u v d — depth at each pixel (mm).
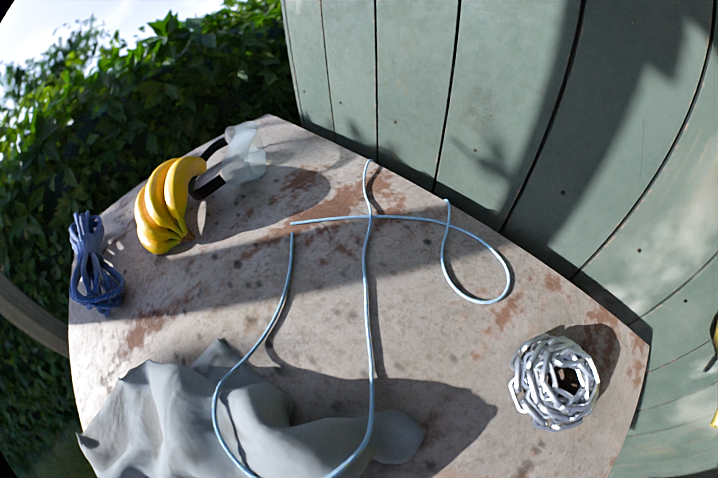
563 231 299
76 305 213
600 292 285
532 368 172
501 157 315
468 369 194
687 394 140
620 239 227
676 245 155
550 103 218
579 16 127
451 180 412
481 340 211
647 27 74
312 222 316
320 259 278
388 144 474
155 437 128
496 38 213
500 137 298
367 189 356
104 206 629
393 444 150
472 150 345
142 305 230
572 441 129
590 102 180
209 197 362
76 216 232
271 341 215
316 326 226
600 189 224
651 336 218
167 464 92
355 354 208
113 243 301
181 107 702
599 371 168
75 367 150
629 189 191
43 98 329
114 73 426
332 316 233
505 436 149
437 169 429
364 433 153
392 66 348
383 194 348
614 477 377
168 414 117
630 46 105
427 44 282
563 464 116
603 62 141
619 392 146
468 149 350
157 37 469
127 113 524
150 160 722
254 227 313
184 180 272
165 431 109
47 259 441
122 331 203
